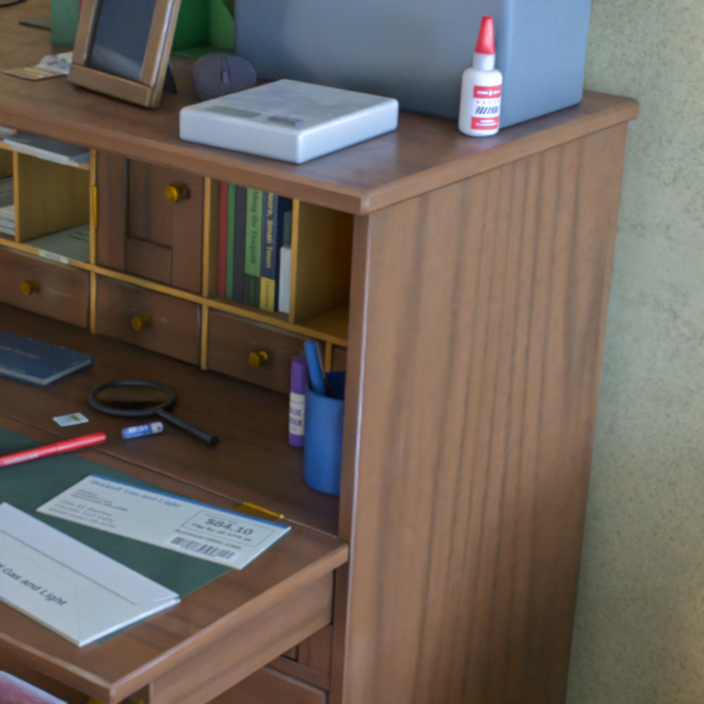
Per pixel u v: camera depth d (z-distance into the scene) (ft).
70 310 6.775
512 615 6.272
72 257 6.693
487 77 5.293
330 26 5.717
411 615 5.638
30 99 5.556
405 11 5.533
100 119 5.355
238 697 5.684
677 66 6.010
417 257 5.108
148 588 4.870
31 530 5.161
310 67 5.810
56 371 6.274
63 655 4.554
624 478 6.587
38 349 6.466
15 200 6.794
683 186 6.119
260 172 4.926
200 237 6.288
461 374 5.507
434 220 5.135
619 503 6.631
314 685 5.489
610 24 6.114
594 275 6.121
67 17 6.321
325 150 5.065
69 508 5.333
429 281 5.200
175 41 6.295
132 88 5.519
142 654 4.576
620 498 6.622
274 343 6.208
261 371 6.281
